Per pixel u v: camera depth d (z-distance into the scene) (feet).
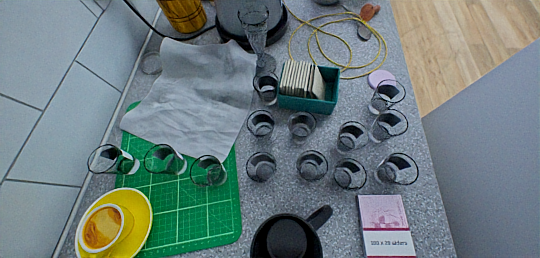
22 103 0.879
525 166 0.952
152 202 1.090
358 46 1.482
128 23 1.426
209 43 1.562
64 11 1.026
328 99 1.296
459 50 5.139
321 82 1.225
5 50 0.819
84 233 0.921
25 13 0.877
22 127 0.879
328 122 1.245
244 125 1.262
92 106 1.186
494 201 1.090
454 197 1.354
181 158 1.078
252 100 1.334
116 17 1.328
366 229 0.963
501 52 5.052
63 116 1.036
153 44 1.585
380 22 1.571
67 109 1.054
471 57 5.031
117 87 1.351
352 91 1.327
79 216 1.086
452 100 1.394
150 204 1.025
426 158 1.128
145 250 0.998
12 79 0.842
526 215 0.942
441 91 4.677
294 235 0.984
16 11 0.849
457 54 5.088
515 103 1.002
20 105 0.870
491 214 1.104
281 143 1.203
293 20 1.623
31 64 0.902
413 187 1.069
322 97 1.239
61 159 1.033
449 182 1.399
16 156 0.865
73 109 1.083
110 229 0.924
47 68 0.962
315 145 1.188
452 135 1.385
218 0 1.270
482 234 1.152
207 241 1.002
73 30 1.071
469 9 5.711
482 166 1.164
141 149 1.218
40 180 0.948
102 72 1.241
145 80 1.443
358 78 1.367
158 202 1.088
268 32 1.453
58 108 1.013
